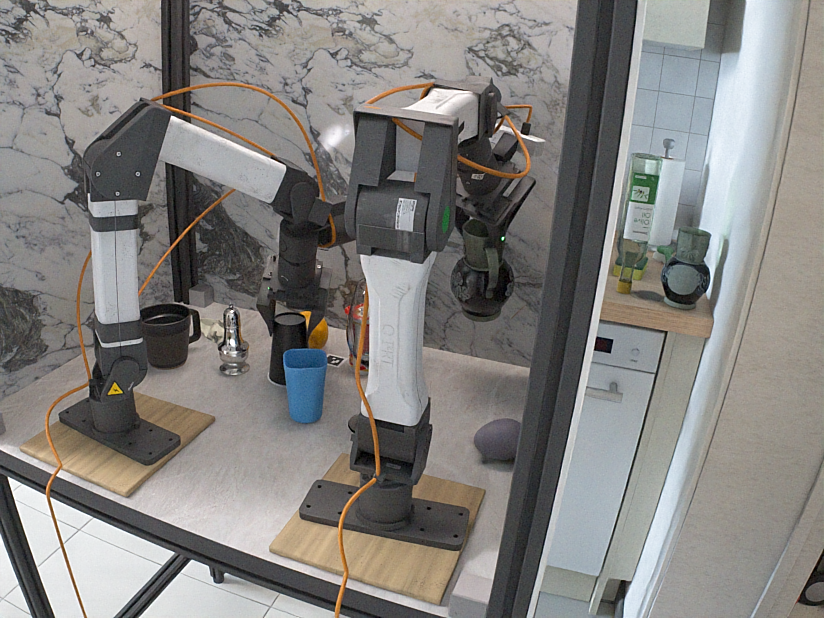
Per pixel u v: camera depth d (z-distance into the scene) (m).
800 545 1.046
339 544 0.667
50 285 1.006
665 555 1.164
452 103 0.670
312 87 1.119
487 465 0.891
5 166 0.872
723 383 1.014
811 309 0.921
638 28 0.396
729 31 1.462
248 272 1.302
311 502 0.767
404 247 0.597
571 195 0.450
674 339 1.301
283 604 1.612
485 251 0.967
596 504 1.485
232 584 1.659
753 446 1.027
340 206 0.944
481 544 0.743
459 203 0.925
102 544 1.736
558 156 1.022
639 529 1.488
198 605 1.576
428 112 0.593
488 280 0.991
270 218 1.241
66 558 0.794
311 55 1.098
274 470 0.850
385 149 0.594
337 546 0.714
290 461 0.871
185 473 0.827
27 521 1.773
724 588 1.141
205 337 1.203
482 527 0.771
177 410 0.949
